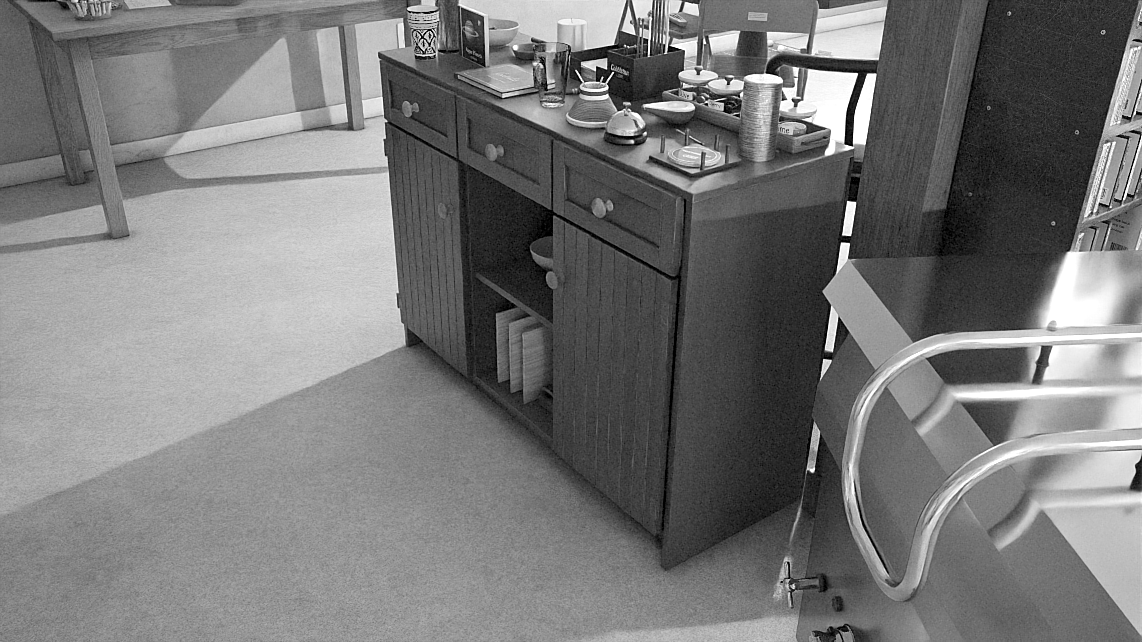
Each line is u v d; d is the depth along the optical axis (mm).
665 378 1906
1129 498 951
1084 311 1281
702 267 1809
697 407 1966
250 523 2254
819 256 2008
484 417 2630
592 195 1945
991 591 1052
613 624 1997
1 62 3861
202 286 3277
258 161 4318
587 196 1960
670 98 2125
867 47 6195
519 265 2515
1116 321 1258
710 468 2076
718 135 1851
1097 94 1584
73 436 2540
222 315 3106
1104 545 893
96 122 3405
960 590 1095
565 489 2370
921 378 1165
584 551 2183
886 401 1332
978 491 1014
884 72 1812
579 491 2364
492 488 2371
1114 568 867
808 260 1991
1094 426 1055
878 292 1323
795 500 2334
